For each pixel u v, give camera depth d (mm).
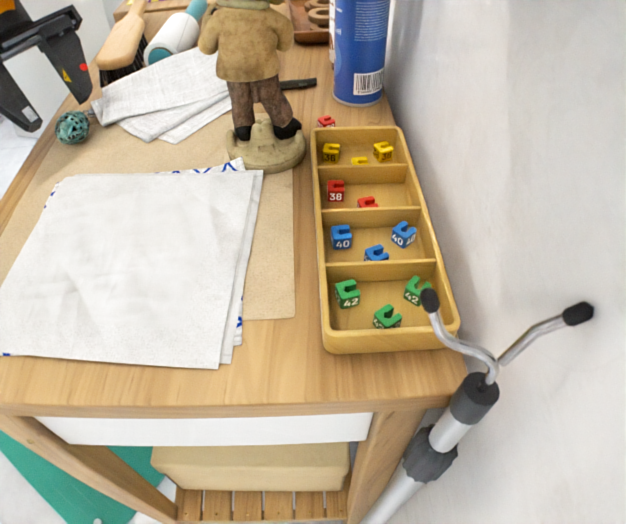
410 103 444
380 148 398
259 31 323
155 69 497
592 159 161
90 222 360
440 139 354
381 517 415
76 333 290
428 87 378
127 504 585
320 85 508
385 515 406
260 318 300
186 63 505
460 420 238
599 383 161
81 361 280
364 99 468
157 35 516
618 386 149
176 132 446
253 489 741
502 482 250
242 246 340
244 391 266
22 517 887
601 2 142
